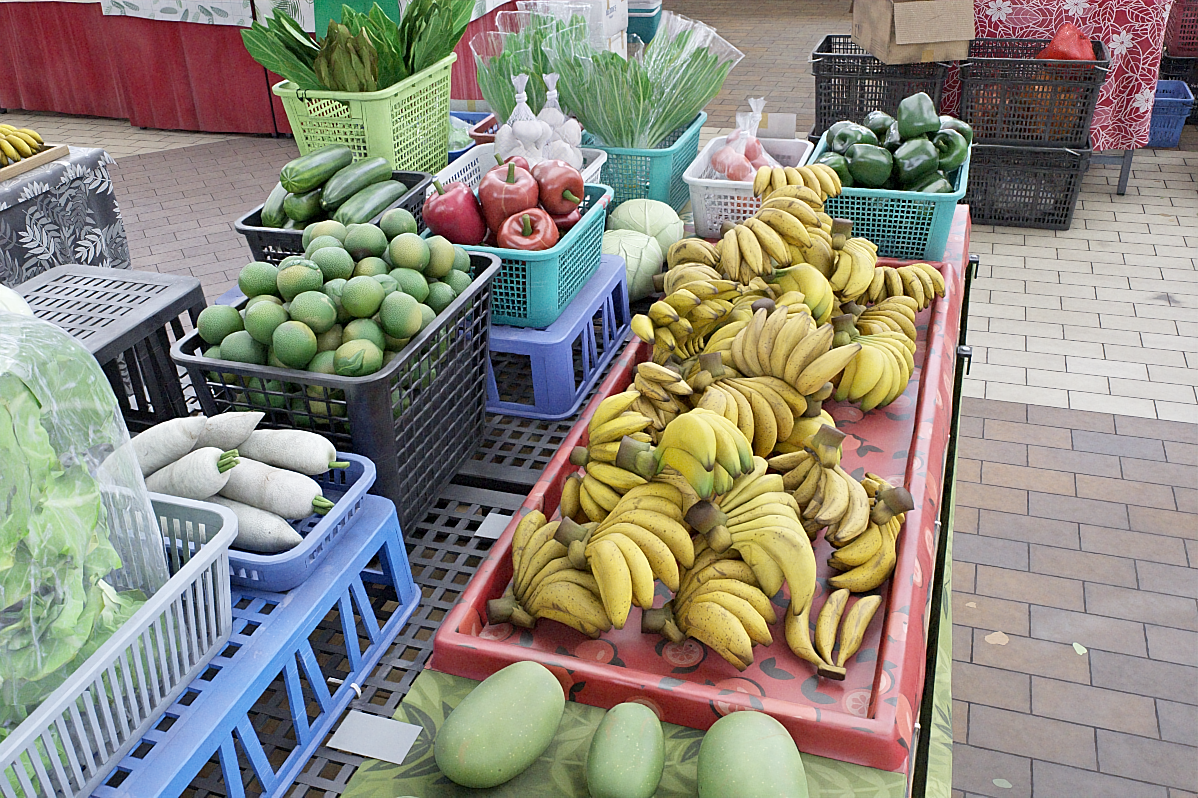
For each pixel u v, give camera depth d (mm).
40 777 781
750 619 1079
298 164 1590
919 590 1176
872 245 1680
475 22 6257
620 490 1243
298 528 1134
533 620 1166
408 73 1908
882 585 1216
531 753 974
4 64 6954
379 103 1840
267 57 1871
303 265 1222
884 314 1650
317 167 1617
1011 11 4721
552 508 1366
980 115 4555
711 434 1074
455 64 6063
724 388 1310
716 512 1132
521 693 985
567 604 1119
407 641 1173
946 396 1566
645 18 8149
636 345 1682
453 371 1410
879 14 4379
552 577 1142
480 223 1543
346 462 1126
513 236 1496
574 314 1591
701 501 1139
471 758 955
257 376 1181
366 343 1171
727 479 1124
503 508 1381
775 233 1523
